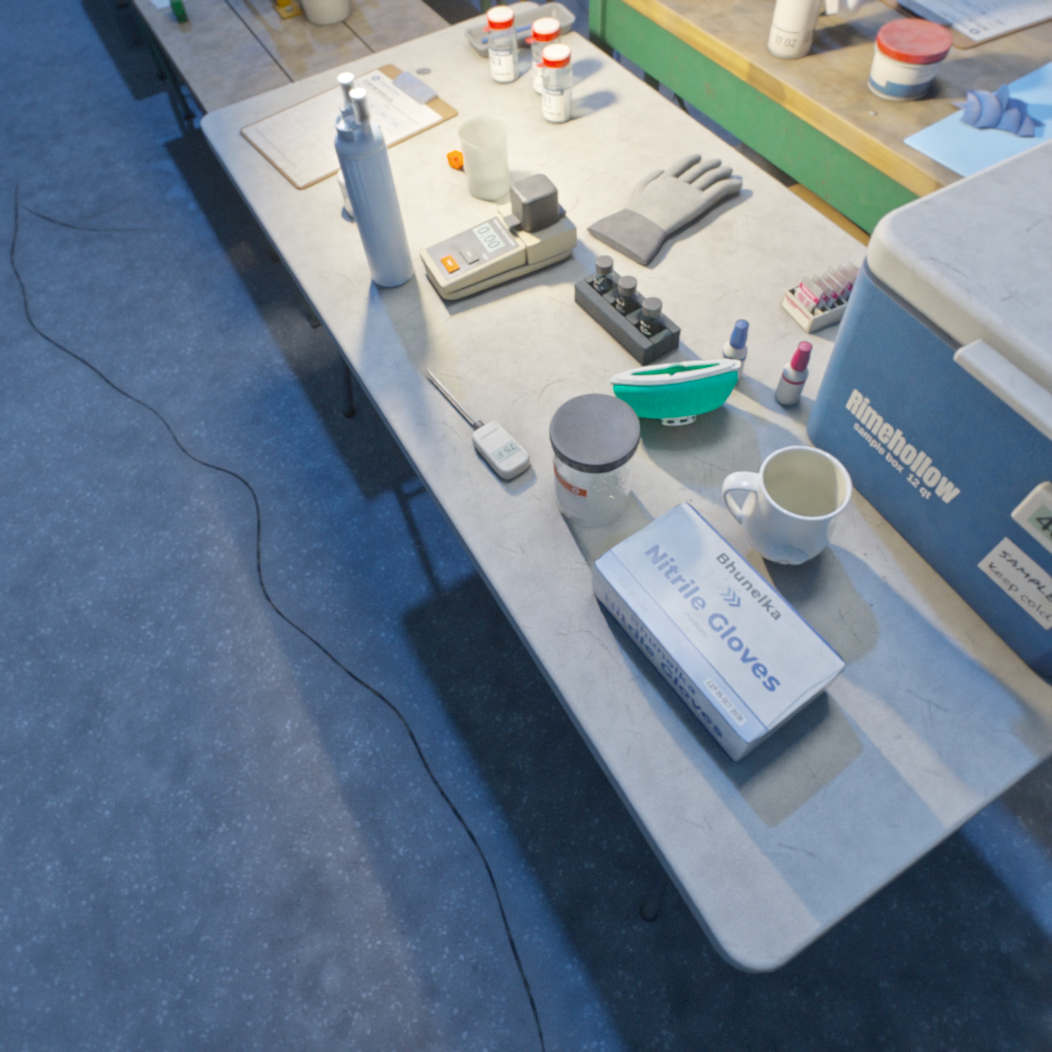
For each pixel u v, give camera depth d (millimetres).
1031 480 586
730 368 801
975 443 621
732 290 982
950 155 1004
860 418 739
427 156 1190
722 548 703
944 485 676
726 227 1050
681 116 1205
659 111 1216
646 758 668
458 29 1406
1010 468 600
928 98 1085
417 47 1379
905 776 646
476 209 1108
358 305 1012
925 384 641
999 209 620
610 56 1573
